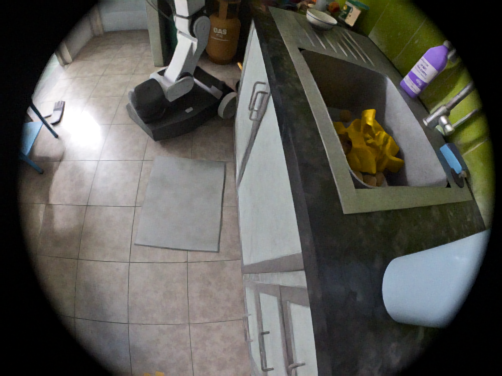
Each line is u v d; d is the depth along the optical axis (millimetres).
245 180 860
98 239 843
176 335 746
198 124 1226
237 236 1029
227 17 1323
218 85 1226
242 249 933
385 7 635
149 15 1089
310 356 268
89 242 823
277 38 485
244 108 906
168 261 892
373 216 281
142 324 730
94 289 735
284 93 364
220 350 757
